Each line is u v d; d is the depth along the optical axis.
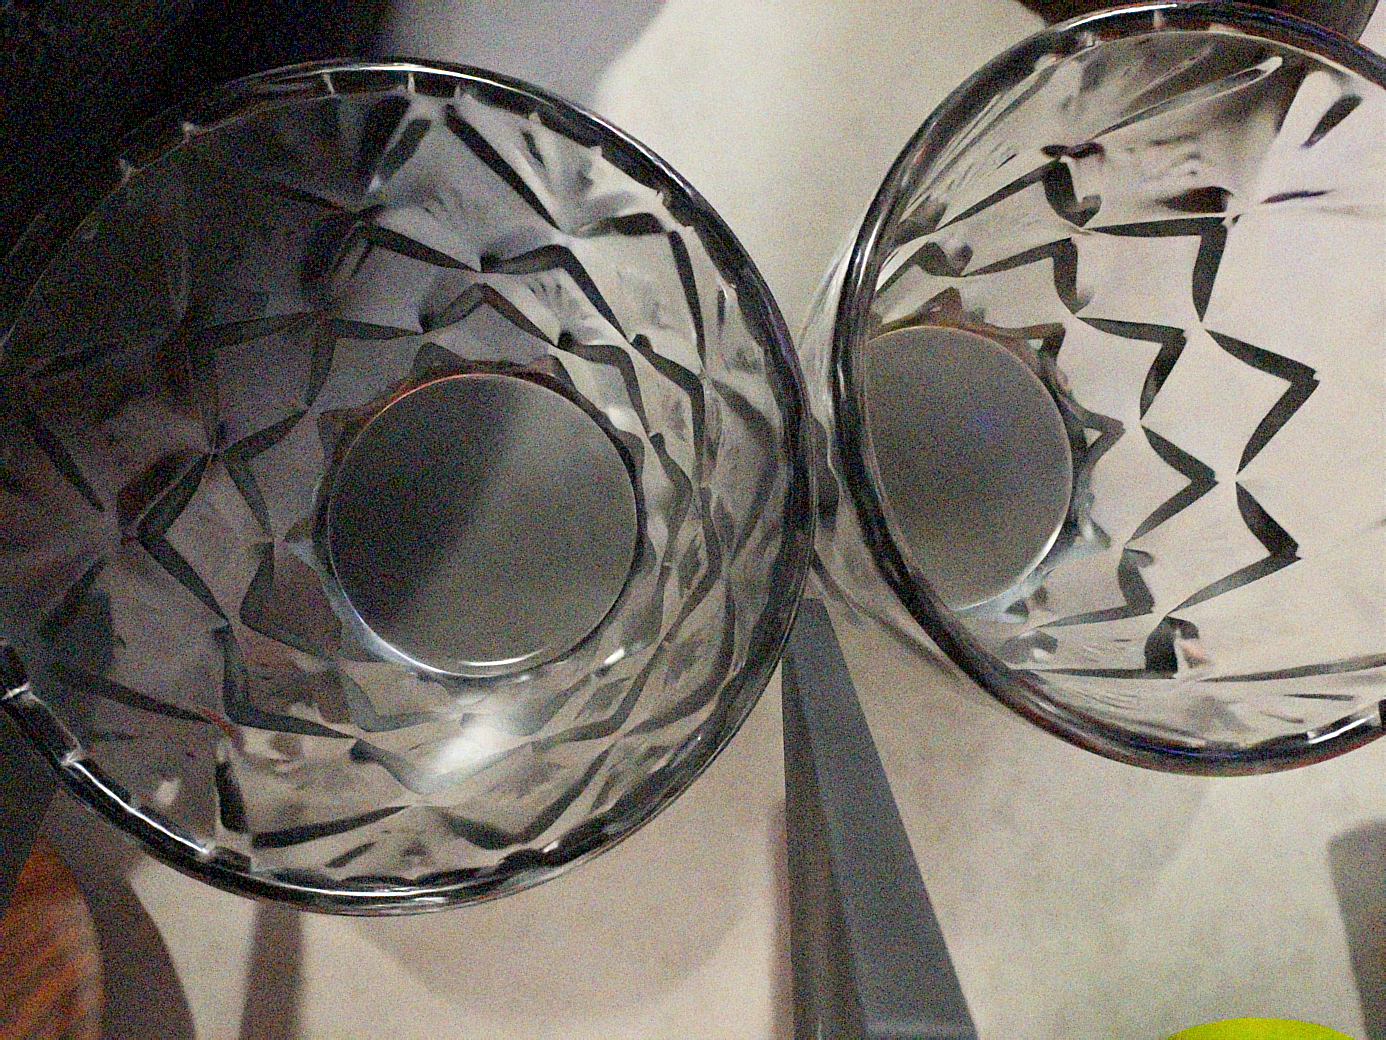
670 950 0.185
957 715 0.193
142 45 0.117
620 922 0.184
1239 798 0.198
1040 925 0.192
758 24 0.195
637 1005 0.183
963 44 0.199
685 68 0.193
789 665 0.097
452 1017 0.180
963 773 0.192
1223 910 0.197
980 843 0.192
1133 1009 0.194
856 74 0.197
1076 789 0.195
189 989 0.175
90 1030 0.146
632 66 0.192
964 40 0.199
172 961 0.175
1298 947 0.198
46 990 0.136
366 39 0.178
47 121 0.108
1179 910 0.196
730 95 0.194
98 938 0.157
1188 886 0.196
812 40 0.196
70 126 0.113
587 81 0.191
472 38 0.189
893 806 0.062
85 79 0.109
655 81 0.192
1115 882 0.194
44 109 0.106
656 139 0.192
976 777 0.192
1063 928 0.193
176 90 0.164
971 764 0.192
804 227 0.194
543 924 0.182
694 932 0.185
